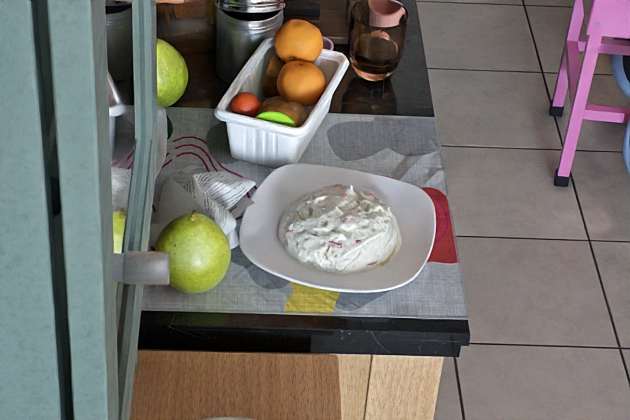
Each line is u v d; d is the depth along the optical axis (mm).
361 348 1479
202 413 1365
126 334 981
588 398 2671
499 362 2730
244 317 1467
